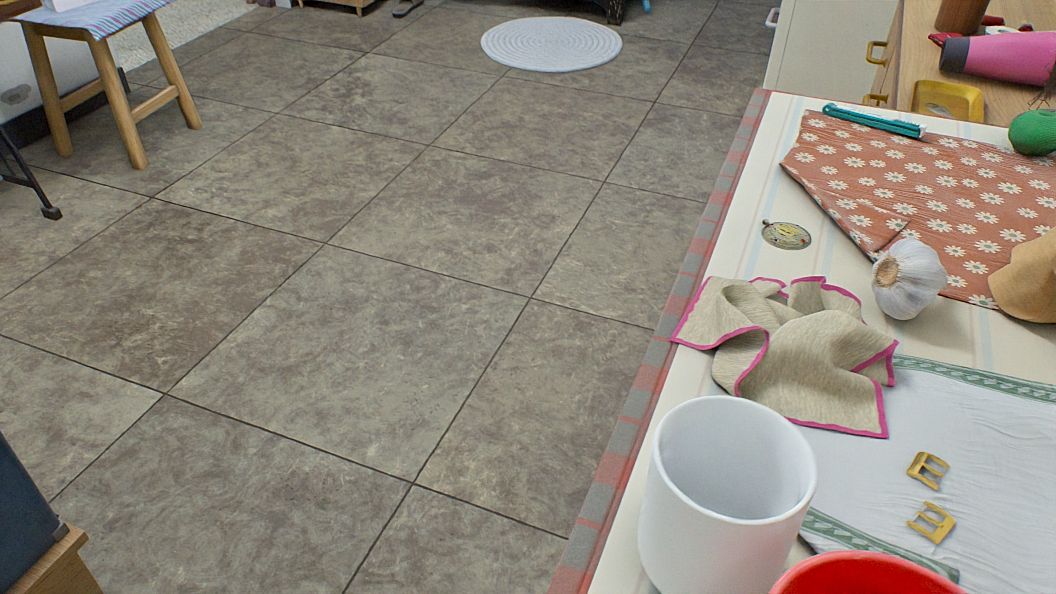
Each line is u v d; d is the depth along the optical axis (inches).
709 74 116.81
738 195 29.59
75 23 82.73
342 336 70.41
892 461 19.50
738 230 27.71
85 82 104.84
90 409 63.42
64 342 69.79
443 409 63.38
